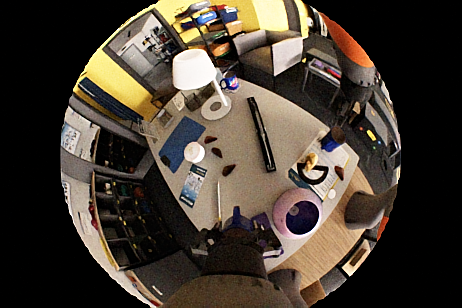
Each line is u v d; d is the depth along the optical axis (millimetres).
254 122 525
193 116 676
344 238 302
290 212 364
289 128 479
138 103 1665
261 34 1007
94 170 792
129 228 977
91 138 615
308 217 336
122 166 1177
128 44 1907
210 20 869
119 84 1110
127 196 1096
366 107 588
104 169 942
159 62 3984
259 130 491
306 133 448
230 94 641
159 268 602
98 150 761
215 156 548
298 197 284
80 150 499
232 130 562
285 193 334
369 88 811
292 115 491
